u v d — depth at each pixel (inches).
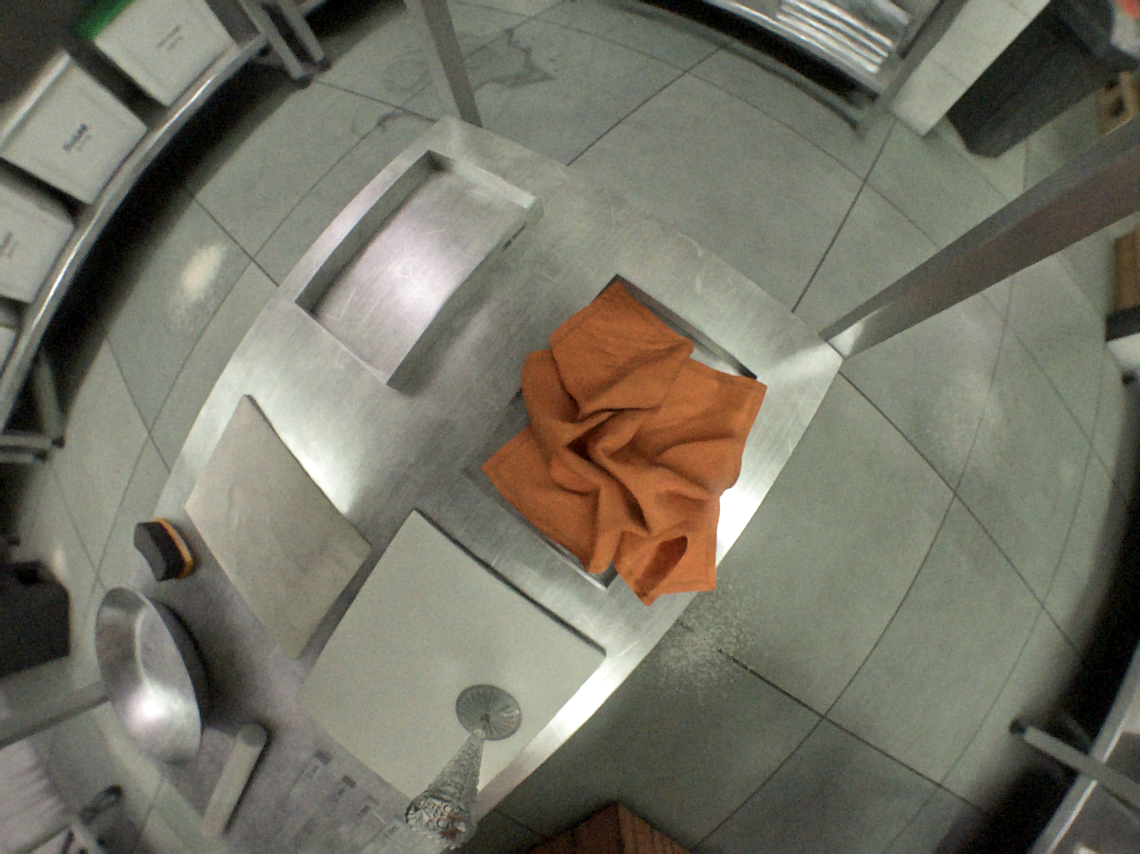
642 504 12.57
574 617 14.62
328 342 16.22
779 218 25.83
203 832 11.36
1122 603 20.28
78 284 28.43
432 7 10.79
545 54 28.80
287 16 21.72
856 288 25.05
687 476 14.42
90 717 21.31
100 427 25.48
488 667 13.97
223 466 15.51
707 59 28.48
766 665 22.10
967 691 20.74
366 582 14.45
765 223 25.77
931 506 22.95
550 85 28.06
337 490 15.39
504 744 13.52
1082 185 3.70
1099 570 21.07
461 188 17.03
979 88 22.24
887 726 20.89
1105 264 25.49
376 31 30.89
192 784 13.25
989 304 24.82
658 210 25.98
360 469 15.48
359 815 13.06
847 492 23.32
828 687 21.66
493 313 16.13
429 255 16.58
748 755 21.24
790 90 27.90
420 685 13.89
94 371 26.40
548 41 29.15
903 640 21.79
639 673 22.33
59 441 24.93
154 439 25.03
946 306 9.25
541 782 21.38
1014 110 19.82
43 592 20.54
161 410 25.34
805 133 27.07
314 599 14.68
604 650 14.43
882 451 23.57
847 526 23.05
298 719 14.06
